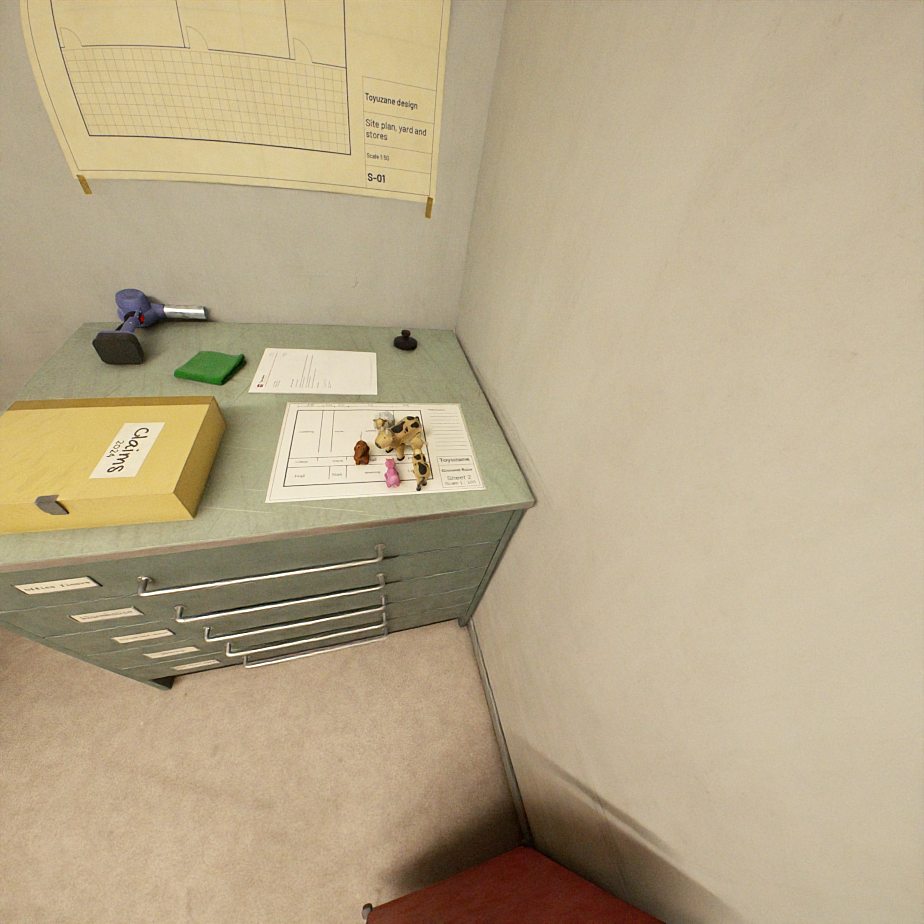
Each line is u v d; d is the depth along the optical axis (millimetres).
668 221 366
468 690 1207
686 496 383
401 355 990
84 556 466
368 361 932
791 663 290
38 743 864
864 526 236
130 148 637
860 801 240
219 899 760
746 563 324
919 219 188
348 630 948
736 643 339
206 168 703
